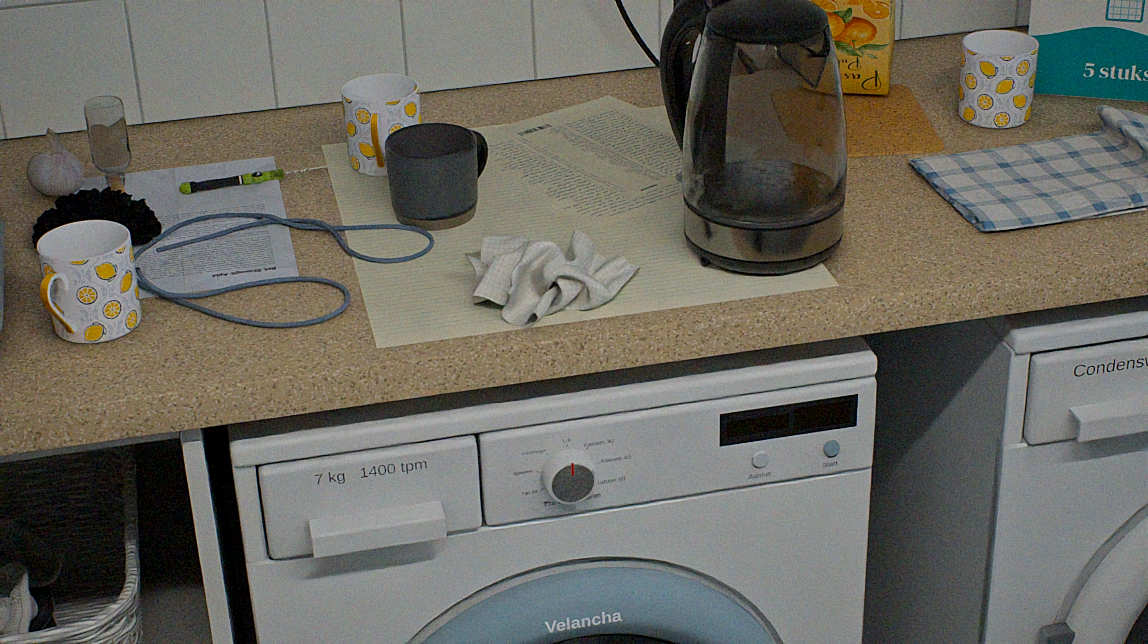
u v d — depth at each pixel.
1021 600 1.915
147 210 1.879
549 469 1.688
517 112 2.089
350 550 1.663
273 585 1.701
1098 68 2.056
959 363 1.903
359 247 1.800
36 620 1.933
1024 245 1.761
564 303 1.657
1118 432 1.797
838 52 2.034
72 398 1.565
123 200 1.842
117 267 1.625
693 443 1.726
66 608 1.998
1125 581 1.880
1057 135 1.987
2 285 1.675
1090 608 1.901
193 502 1.645
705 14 1.710
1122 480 1.869
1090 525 1.888
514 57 2.153
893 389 2.107
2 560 1.947
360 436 1.645
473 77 2.153
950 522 1.988
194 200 1.907
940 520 2.016
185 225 1.853
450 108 2.105
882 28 1.992
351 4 2.080
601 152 1.977
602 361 1.647
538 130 2.038
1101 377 1.795
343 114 2.100
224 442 2.314
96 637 1.742
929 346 1.979
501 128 2.047
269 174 1.936
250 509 1.662
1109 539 1.914
